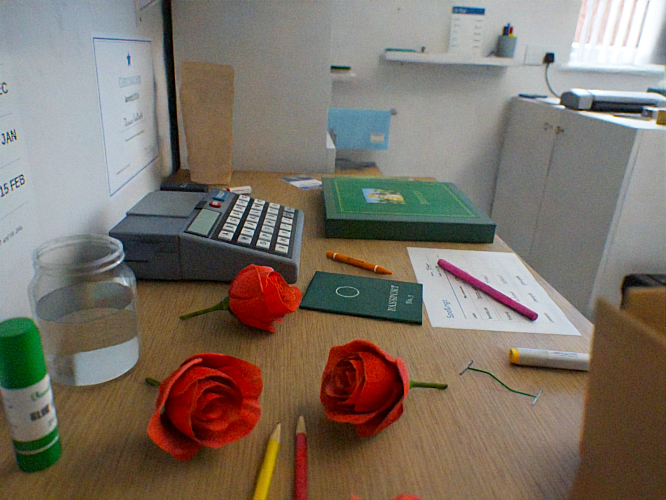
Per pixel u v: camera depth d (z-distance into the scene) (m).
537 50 2.287
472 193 2.531
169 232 0.534
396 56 2.111
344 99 2.302
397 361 0.351
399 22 2.199
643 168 1.546
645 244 1.648
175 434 0.326
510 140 2.332
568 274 1.844
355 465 0.328
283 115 1.021
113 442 0.335
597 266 1.676
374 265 0.607
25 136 0.447
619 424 0.179
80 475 0.309
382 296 0.542
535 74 2.335
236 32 0.955
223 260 0.542
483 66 2.289
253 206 0.664
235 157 1.045
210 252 0.538
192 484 0.307
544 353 0.440
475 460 0.338
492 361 0.447
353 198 0.788
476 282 0.580
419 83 2.304
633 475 0.176
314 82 1.002
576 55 2.515
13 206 0.428
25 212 0.448
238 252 0.539
